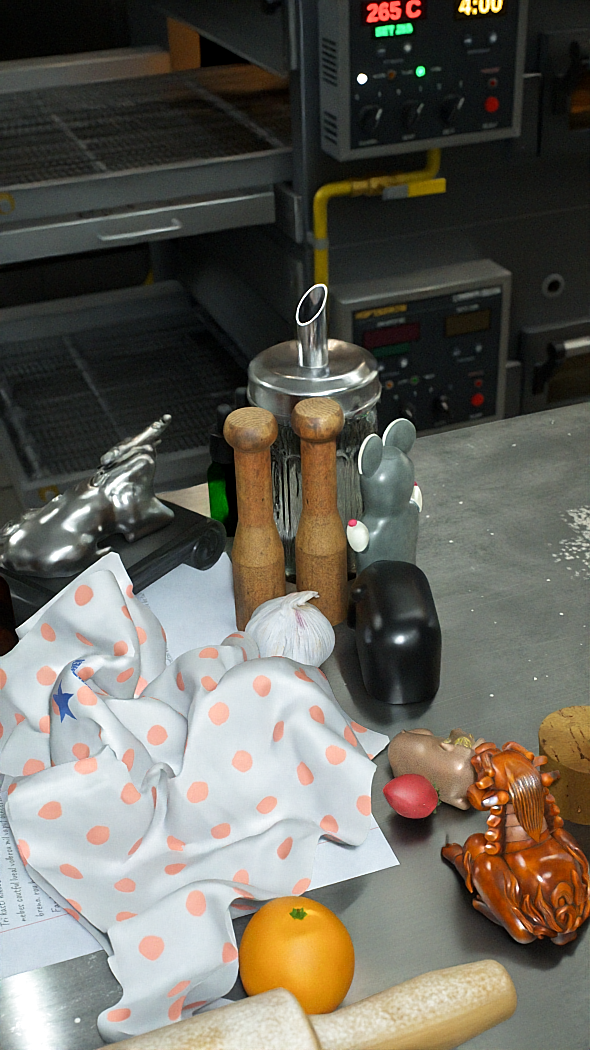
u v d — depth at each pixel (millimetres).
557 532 855
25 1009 544
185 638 766
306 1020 458
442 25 1853
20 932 579
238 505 726
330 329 2095
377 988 547
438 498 899
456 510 884
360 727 690
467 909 582
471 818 631
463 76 1904
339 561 751
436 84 1894
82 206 1947
